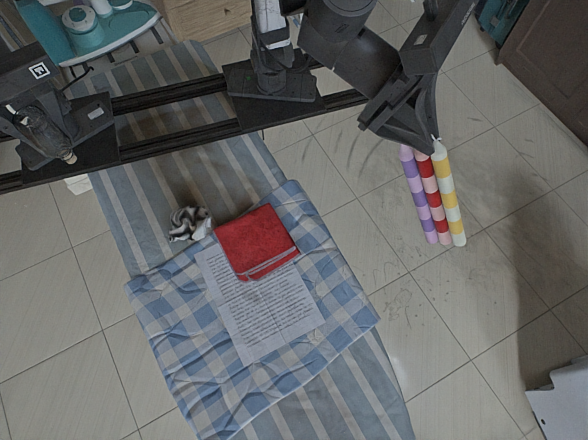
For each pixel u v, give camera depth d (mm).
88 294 1695
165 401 1531
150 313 763
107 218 849
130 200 864
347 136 2010
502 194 1879
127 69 1009
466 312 1662
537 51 1921
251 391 712
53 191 1889
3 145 1991
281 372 724
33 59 432
